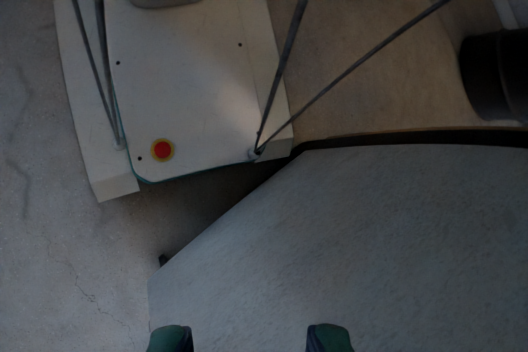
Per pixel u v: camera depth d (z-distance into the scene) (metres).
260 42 0.583
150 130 0.530
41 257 0.727
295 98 0.808
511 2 0.784
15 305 0.737
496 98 0.892
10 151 0.606
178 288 0.574
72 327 0.820
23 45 0.513
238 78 0.546
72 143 0.661
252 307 0.377
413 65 0.886
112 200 0.747
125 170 0.597
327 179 0.534
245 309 0.384
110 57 0.453
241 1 0.530
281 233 0.481
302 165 0.684
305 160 0.701
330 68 0.804
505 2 0.812
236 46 0.519
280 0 0.678
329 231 0.399
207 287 0.499
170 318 0.498
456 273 0.222
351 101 0.865
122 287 0.835
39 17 0.497
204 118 0.555
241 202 0.746
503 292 0.180
